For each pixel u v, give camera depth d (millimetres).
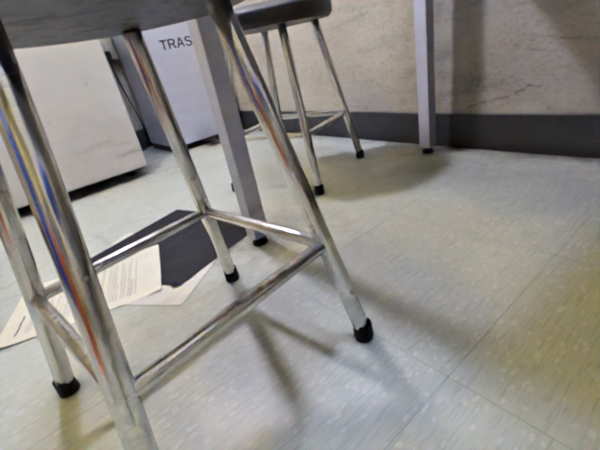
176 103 1703
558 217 670
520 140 968
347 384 435
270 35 1541
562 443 339
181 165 529
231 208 1006
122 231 1004
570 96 854
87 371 308
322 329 525
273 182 1135
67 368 489
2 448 449
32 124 227
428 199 834
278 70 1597
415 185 917
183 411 444
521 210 716
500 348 441
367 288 589
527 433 351
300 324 543
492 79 962
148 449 286
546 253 585
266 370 477
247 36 1661
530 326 462
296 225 839
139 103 1874
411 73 1128
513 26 880
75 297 248
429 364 439
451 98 1066
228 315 336
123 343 578
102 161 1379
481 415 373
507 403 380
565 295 498
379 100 1261
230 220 539
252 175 724
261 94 347
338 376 448
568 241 602
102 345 259
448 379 416
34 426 468
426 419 380
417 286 571
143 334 589
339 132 1466
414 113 1174
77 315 252
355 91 1324
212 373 489
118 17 324
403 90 1174
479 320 486
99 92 1321
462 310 508
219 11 315
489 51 940
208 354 522
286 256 725
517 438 349
